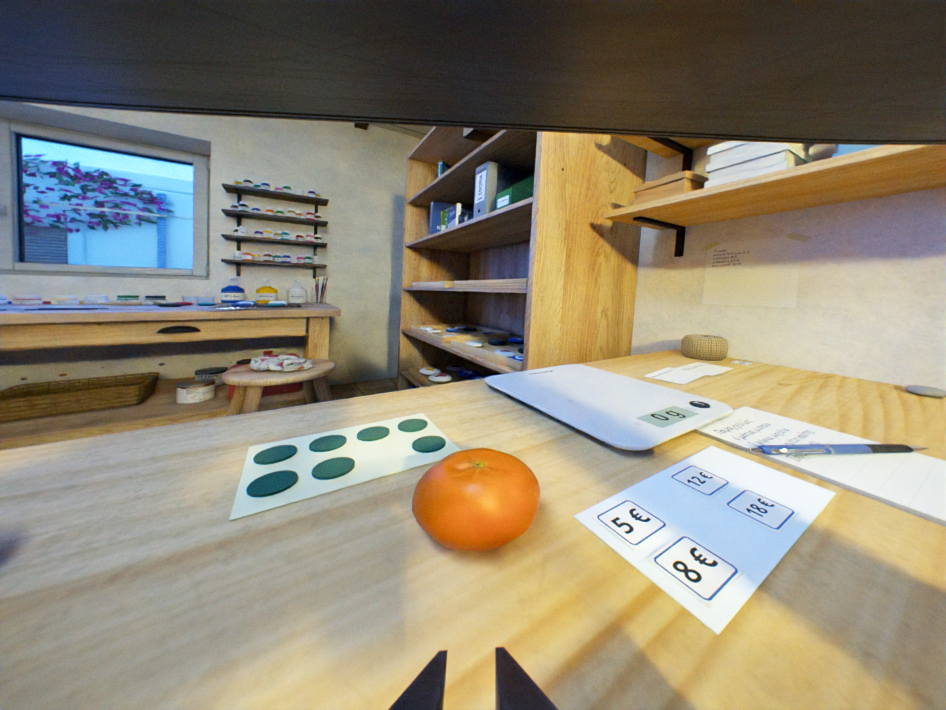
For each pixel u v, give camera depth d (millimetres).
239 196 1613
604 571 138
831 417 321
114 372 1436
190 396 1191
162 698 93
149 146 1591
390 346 2088
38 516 164
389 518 168
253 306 1175
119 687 95
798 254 541
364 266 1965
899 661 106
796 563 145
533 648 108
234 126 1590
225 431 264
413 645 108
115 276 1564
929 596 130
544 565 141
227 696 94
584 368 464
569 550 149
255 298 1688
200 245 1707
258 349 1712
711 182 520
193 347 1572
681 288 704
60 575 131
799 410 339
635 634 113
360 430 265
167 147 1627
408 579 133
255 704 92
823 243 517
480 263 1419
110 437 250
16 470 204
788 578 137
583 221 677
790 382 443
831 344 507
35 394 1258
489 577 134
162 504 175
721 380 453
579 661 104
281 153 1699
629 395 345
